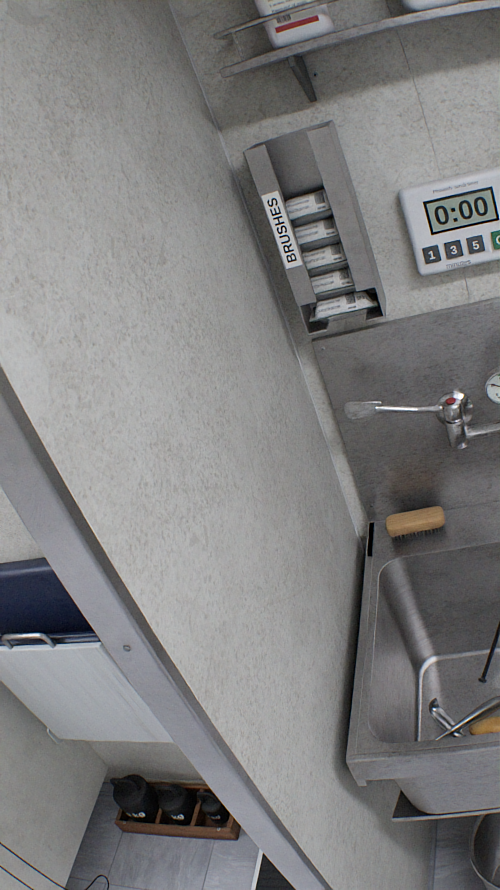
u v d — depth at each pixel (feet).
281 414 2.740
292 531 2.598
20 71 1.297
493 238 2.606
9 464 1.209
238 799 1.805
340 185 2.502
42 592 4.346
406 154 2.584
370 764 2.418
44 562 4.258
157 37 2.147
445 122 2.472
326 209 2.601
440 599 3.410
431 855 4.532
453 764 2.339
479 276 2.820
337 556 3.208
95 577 1.341
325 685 2.654
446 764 2.345
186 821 5.429
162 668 1.483
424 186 2.569
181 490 1.751
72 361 1.368
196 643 1.666
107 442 1.447
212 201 2.402
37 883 4.602
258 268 2.815
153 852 5.345
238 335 2.408
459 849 4.486
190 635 1.644
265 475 2.413
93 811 5.928
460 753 2.292
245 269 2.636
